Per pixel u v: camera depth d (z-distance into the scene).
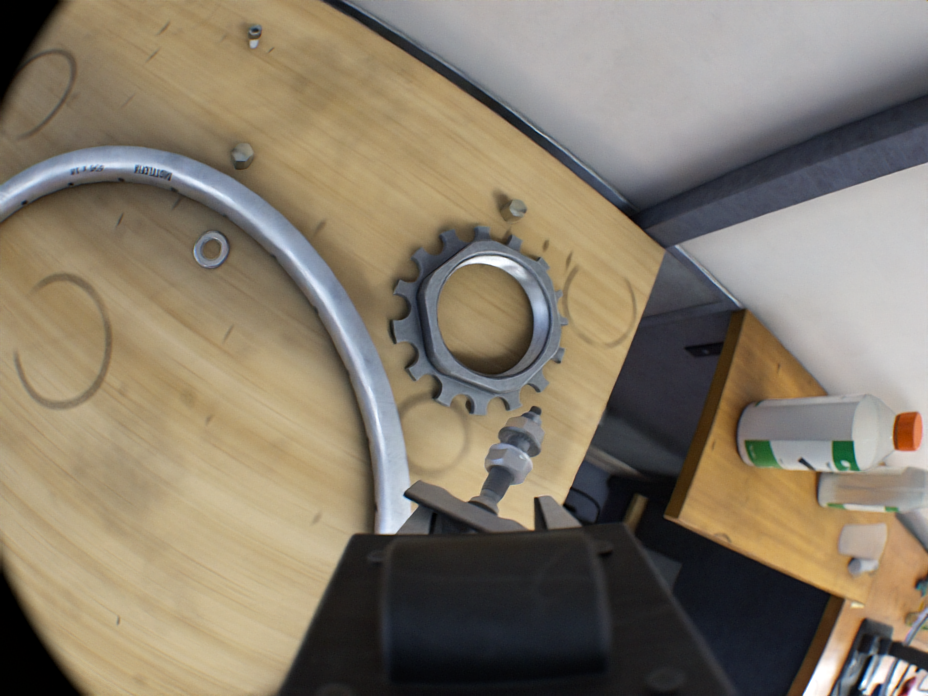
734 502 0.492
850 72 0.240
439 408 0.341
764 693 0.774
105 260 0.243
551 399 0.381
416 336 0.332
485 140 0.380
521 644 0.074
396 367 0.330
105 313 0.241
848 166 0.271
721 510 0.481
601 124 0.399
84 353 0.231
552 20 0.320
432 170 0.357
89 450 0.225
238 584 0.261
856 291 0.416
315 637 0.082
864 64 0.228
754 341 0.530
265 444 0.285
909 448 0.338
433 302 0.323
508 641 0.074
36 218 0.214
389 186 0.341
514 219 0.375
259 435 0.284
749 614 0.945
